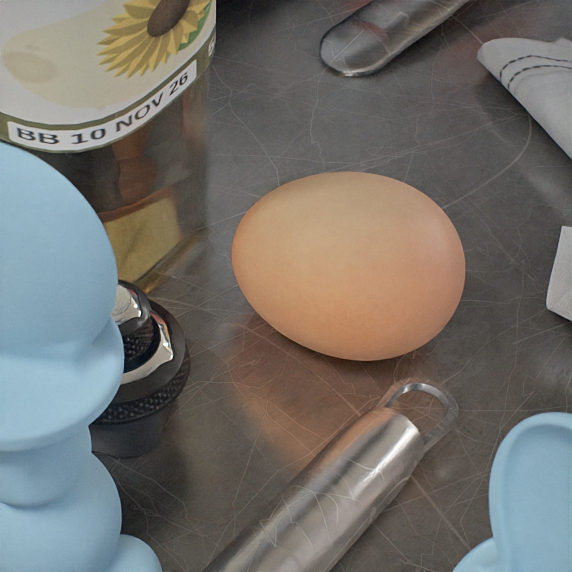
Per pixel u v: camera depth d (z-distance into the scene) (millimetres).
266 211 337
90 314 237
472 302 367
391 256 321
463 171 401
